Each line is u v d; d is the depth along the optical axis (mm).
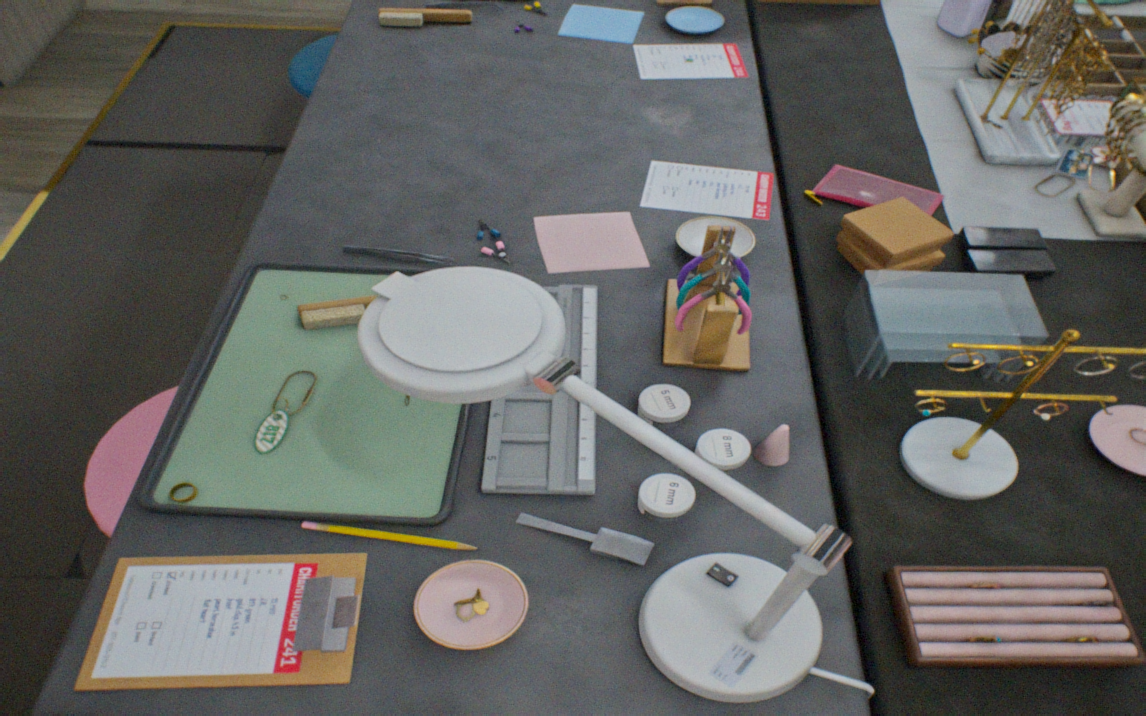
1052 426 881
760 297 994
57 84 2741
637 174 1143
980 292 1009
